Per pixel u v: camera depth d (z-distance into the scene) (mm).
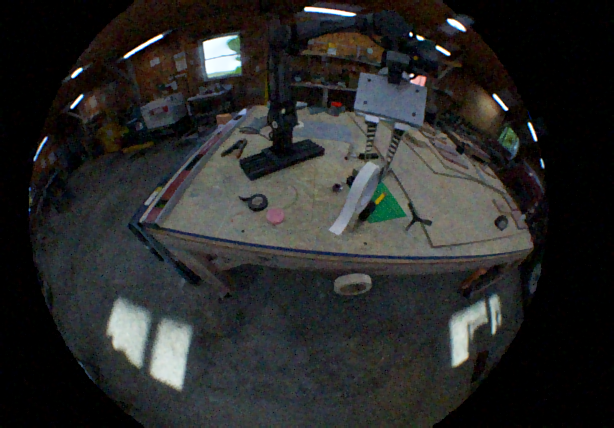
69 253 1094
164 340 842
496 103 1647
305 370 806
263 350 899
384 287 1183
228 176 580
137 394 403
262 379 757
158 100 2428
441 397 370
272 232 425
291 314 1078
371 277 1251
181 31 1719
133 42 1211
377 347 872
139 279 1140
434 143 802
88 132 2699
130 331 804
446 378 506
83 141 2684
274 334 979
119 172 2403
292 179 568
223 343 909
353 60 2262
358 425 449
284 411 593
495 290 888
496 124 2121
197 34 1869
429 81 2250
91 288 927
